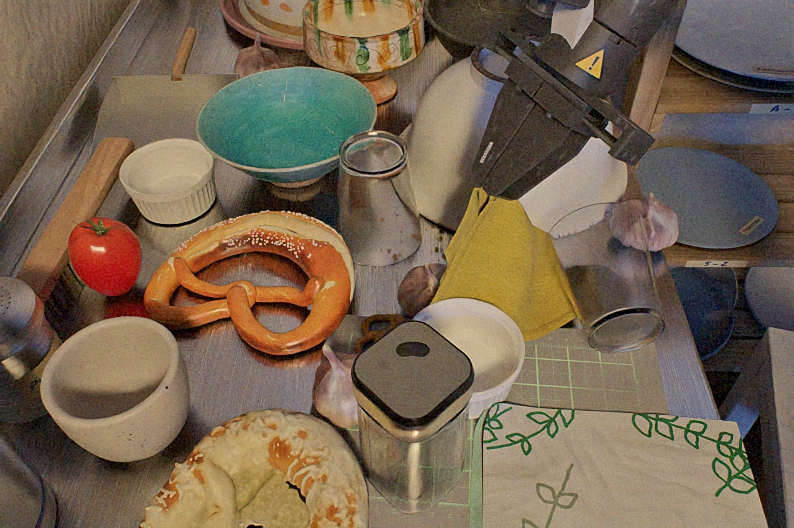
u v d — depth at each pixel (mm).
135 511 467
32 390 495
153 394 439
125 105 812
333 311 555
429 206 665
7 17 681
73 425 426
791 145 1425
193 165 704
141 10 913
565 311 575
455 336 552
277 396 529
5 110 677
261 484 469
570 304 578
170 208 648
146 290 585
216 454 459
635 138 401
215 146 658
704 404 518
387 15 823
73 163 738
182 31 940
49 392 443
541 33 888
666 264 620
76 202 622
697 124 1391
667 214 609
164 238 654
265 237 615
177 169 709
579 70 421
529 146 453
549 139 442
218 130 686
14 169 693
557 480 471
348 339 563
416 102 809
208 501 449
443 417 376
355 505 431
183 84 813
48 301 566
